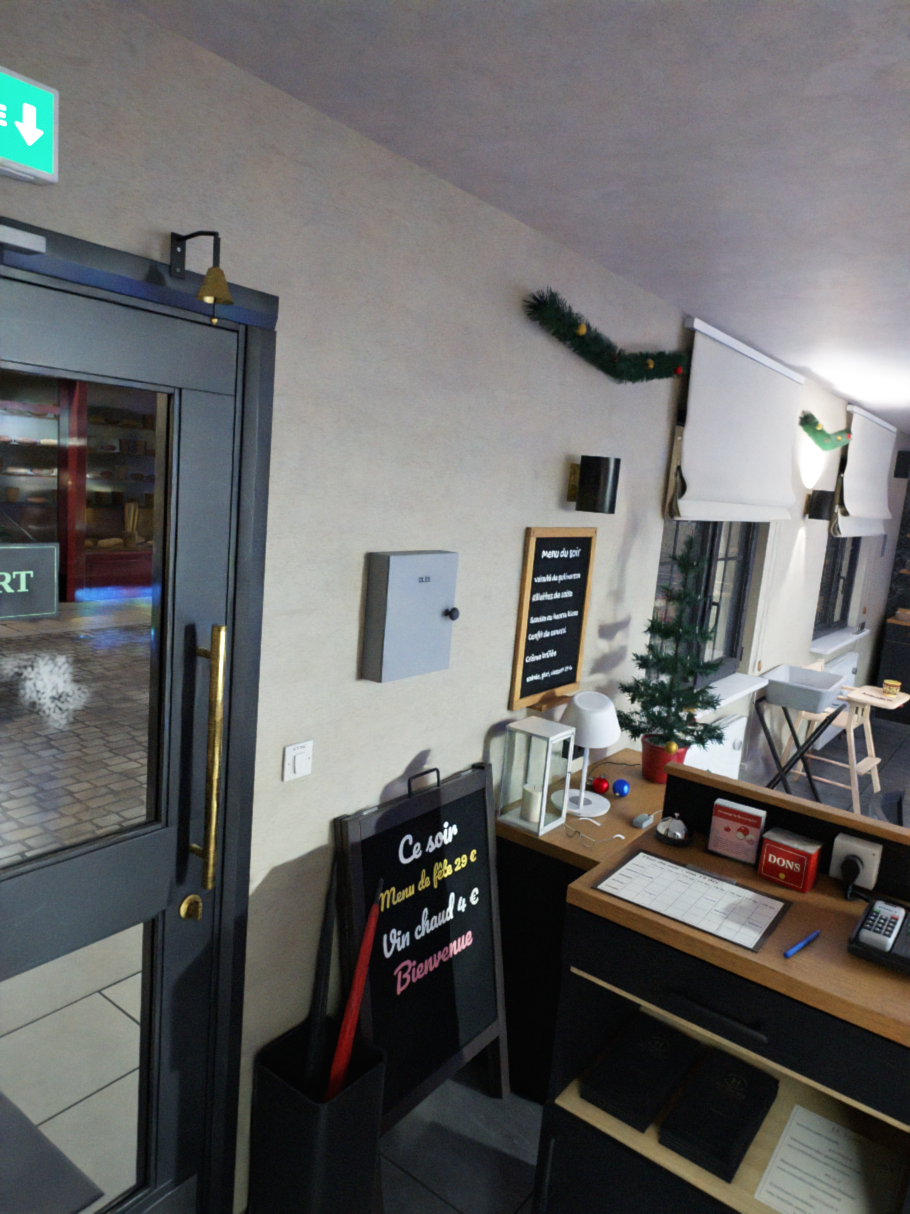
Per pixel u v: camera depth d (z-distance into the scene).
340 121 1.636
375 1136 1.890
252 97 1.476
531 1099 2.470
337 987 2.090
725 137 1.555
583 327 2.320
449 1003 2.257
